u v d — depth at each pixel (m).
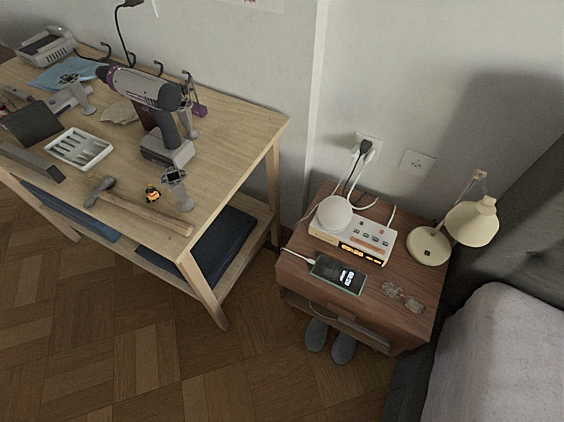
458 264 0.932
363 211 1.039
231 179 0.793
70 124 0.910
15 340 1.302
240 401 1.177
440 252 0.930
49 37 1.102
